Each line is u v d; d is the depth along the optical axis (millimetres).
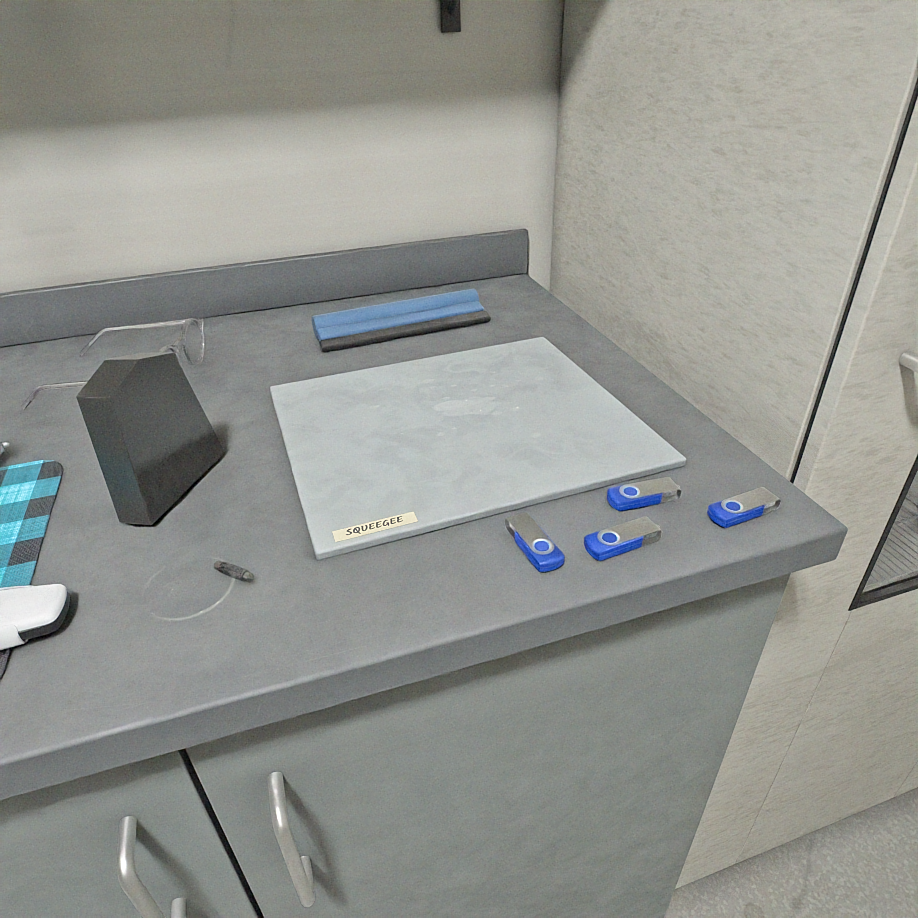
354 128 771
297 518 490
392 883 582
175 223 765
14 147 679
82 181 714
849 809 1066
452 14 729
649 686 538
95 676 377
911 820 1106
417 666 396
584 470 518
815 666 744
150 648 393
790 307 531
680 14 583
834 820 1071
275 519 490
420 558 451
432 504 487
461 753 503
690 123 600
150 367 473
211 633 401
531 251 926
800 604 659
